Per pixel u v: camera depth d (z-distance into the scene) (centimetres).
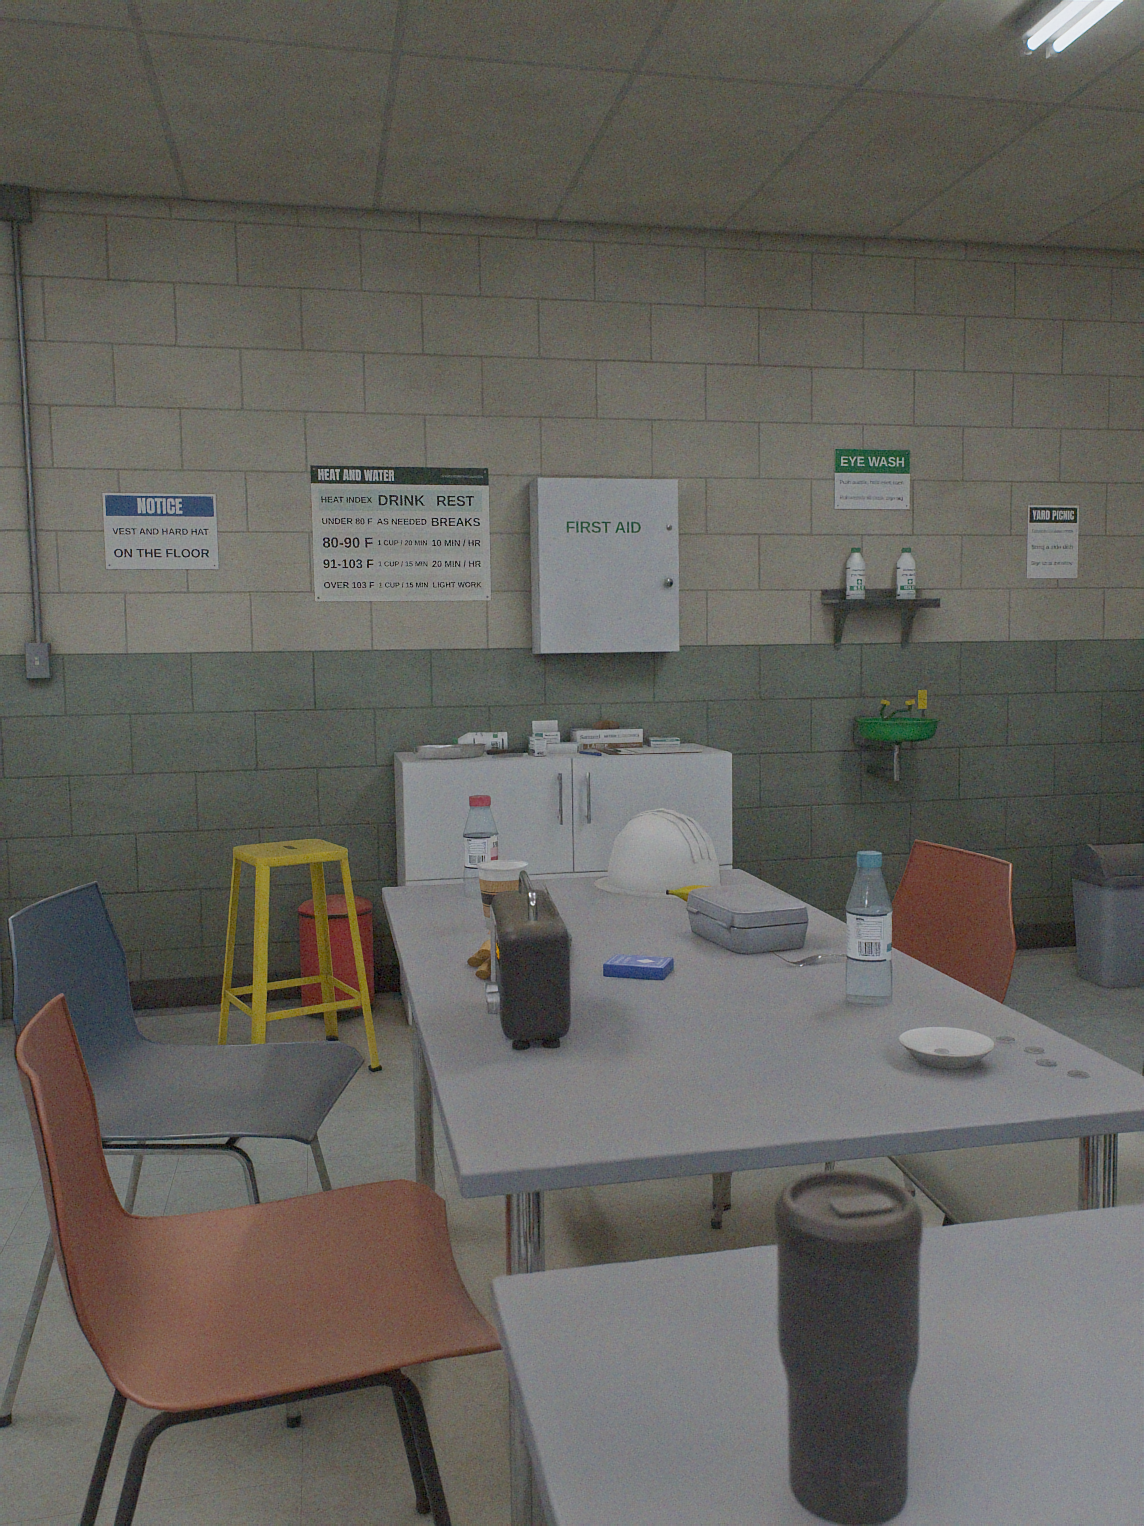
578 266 452.6
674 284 460.2
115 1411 165.7
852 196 429.3
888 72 337.0
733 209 440.2
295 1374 134.6
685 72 335.0
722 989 183.6
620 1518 72.8
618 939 215.9
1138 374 500.7
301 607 442.8
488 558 454.4
